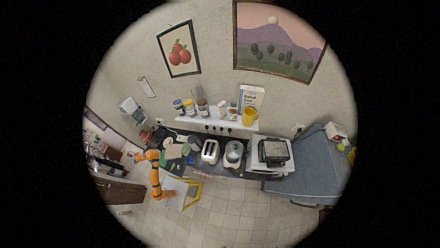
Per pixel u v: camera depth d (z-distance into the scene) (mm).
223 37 244
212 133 1023
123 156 1750
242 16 144
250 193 1233
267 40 205
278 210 913
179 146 1024
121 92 649
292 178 576
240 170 757
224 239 700
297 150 618
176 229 782
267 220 839
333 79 169
